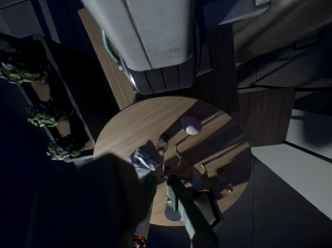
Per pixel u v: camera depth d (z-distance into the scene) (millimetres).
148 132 419
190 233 102
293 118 919
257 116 676
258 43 568
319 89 525
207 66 250
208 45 238
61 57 687
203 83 463
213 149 437
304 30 412
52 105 655
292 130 887
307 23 379
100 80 1041
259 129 702
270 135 714
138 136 425
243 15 221
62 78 663
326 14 333
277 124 690
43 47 652
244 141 424
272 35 485
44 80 712
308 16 356
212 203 407
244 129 704
